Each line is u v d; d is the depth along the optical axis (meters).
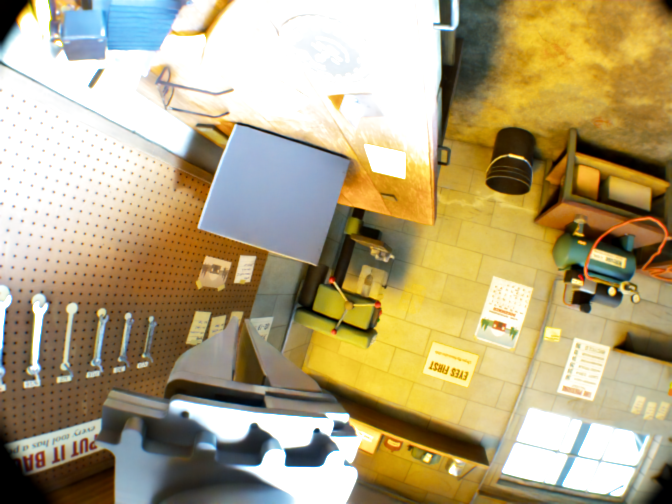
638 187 1.310
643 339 1.464
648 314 1.478
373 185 0.857
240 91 0.485
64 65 0.327
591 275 1.402
